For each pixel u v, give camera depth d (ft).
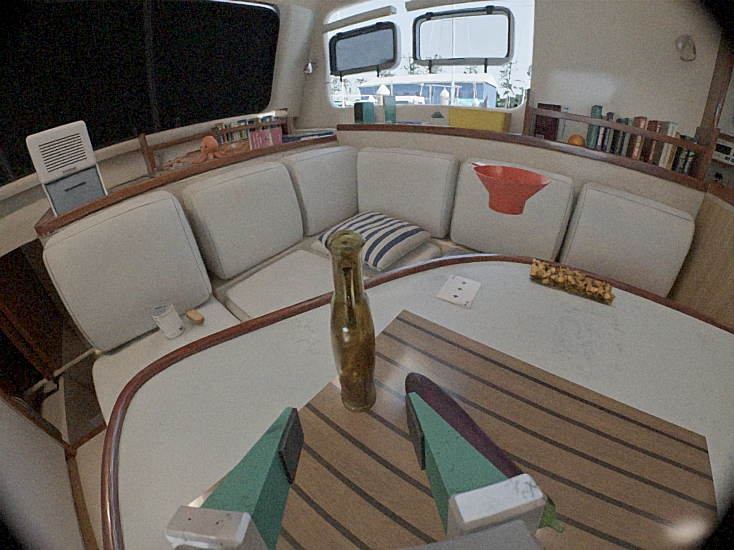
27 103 1.975
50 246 1.700
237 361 1.220
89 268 1.950
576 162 2.780
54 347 3.979
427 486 0.736
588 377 0.995
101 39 2.292
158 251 2.396
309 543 0.594
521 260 1.843
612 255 2.533
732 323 1.131
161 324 2.367
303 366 1.198
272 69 5.042
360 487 0.748
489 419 0.918
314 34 4.876
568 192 2.704
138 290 2.323
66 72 2.192
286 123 5.608
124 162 3.868
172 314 2.432
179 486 0.702
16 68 1.604
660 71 1.889
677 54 1.638
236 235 3.288
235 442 0.876
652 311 1.278
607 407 0.848
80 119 2.787
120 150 3.558
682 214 1.924
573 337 1.212
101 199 2.357
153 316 2.306
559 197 2.770
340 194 4.587
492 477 0.208
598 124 2.451
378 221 3.938
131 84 3.127
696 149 1.737
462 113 3.510
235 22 3.695
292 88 5.607
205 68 3.960
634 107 2.347
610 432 0.756
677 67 1.715
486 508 0.167
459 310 1.471
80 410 3.680
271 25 4.236
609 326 1.236
